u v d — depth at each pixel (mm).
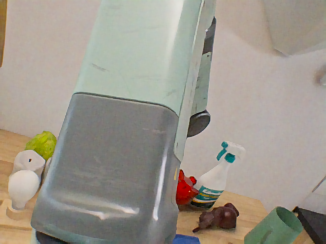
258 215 1034
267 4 719
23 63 711
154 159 146
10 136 784
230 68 812
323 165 1101
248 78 839
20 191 515
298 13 649
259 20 751
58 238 134
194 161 981
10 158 714
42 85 750
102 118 156
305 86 887
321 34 676
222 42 766
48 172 153
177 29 166
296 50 748
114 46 169
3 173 662
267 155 1021
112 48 168
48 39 691
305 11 637
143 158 146
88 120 157
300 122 963
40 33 680
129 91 159
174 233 162
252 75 836
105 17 176
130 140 150
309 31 675
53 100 777
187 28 168
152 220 139
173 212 160
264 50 799
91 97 161
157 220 141
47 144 714
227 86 842
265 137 974
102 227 131
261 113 916
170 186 164
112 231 132
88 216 132
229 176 1048
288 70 847
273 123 946
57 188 147
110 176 145
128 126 152
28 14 654
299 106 926
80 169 149
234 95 863
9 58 699
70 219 133
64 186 147
